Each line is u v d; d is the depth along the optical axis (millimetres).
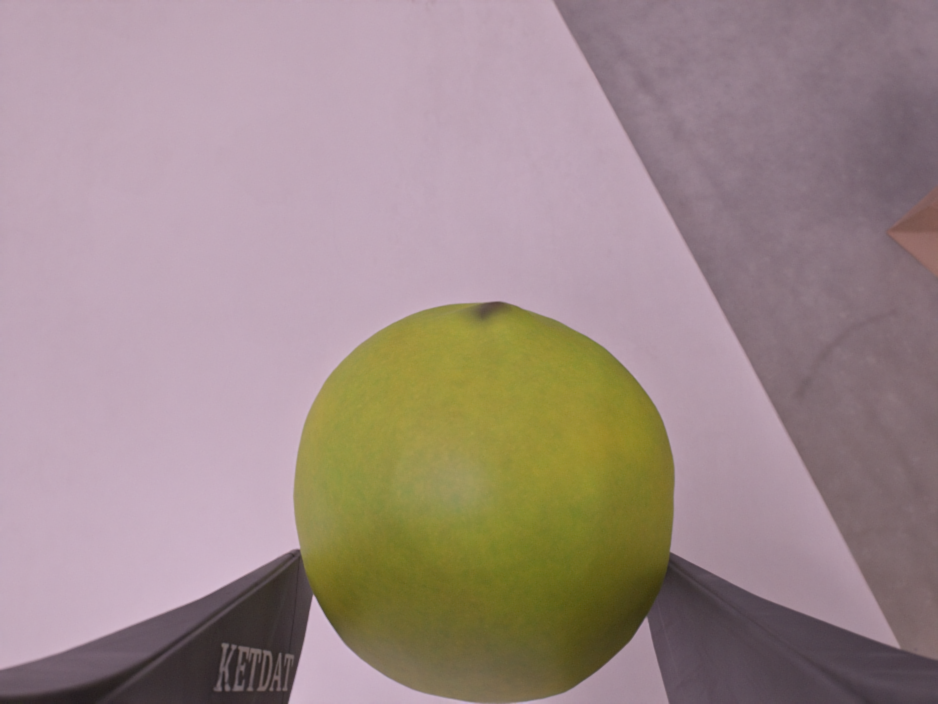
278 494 288
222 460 292
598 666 113
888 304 1078
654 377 304
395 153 342
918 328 1065
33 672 71
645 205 332
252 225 329
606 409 106
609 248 324
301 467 115
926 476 990
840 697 69
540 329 116
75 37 368
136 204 333
